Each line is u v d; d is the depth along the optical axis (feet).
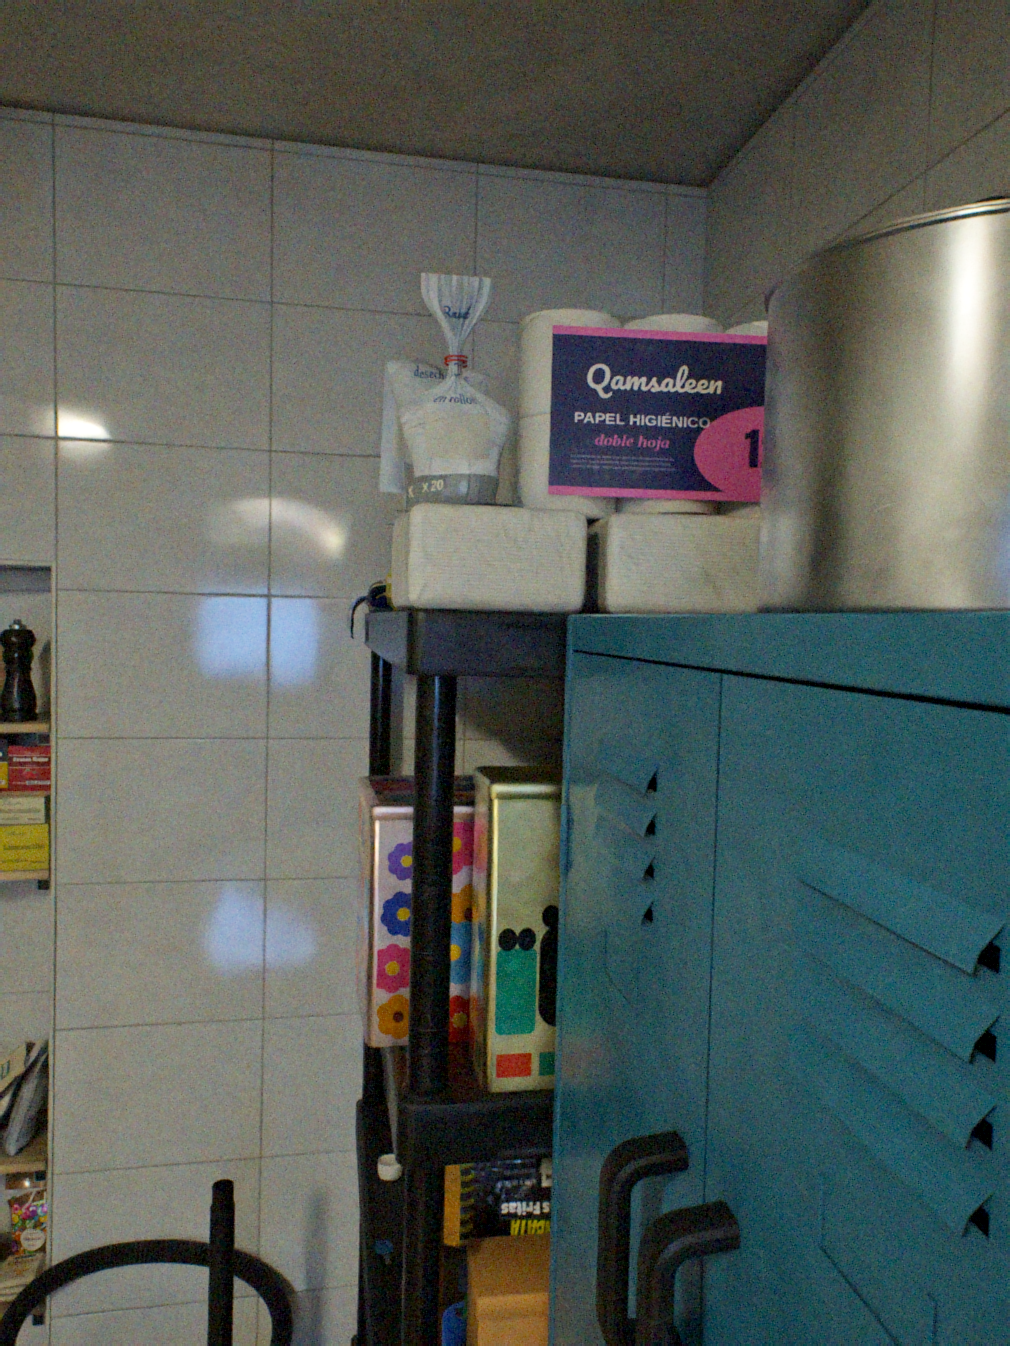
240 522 5.717
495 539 2.891
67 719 5.608
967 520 1.924
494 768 3.178
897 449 1.991
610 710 2.410
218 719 5.757
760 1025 1.573
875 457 2.022
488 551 2.887
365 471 5.830
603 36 4.579
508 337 5.937
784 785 1.501
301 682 5.830
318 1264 6.045
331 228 5.719
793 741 1.475
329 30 4.590
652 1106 2.071
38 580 6.120
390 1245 4.548
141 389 5.581
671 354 3.151
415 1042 2.941
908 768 1.187
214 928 5.820
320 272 5.721
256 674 5.782
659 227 6.067
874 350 2.020
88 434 5.544
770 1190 1.533
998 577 1.908
